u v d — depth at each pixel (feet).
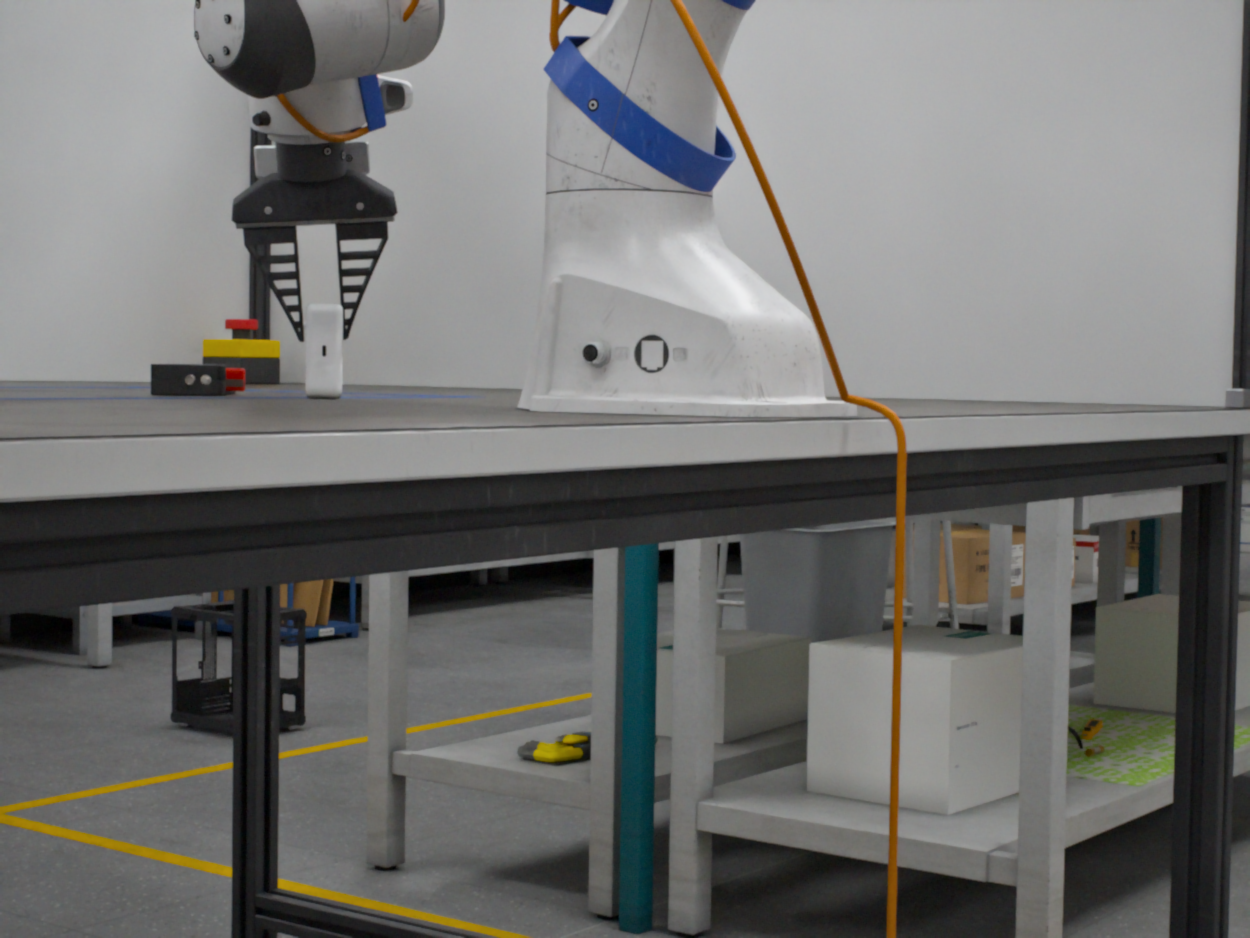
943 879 11.882
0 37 7.520
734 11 4.253
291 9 4.465
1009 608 19.712
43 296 7.727
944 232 6.808
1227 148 6.251
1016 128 6.649
